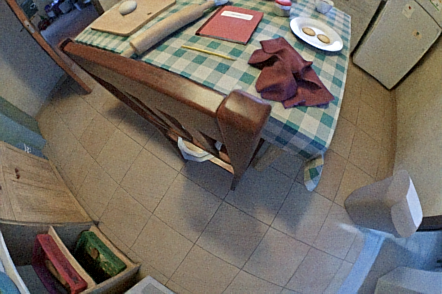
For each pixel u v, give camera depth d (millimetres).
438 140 455
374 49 999
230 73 394
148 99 187
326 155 1063
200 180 1060
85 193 1055
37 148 1148
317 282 774
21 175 557
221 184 1046
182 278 851
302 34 421
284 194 1002
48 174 884
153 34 411
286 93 341
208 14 498
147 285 721
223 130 125
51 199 704
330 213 933
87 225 849
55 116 1345
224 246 919
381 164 999
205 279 847
